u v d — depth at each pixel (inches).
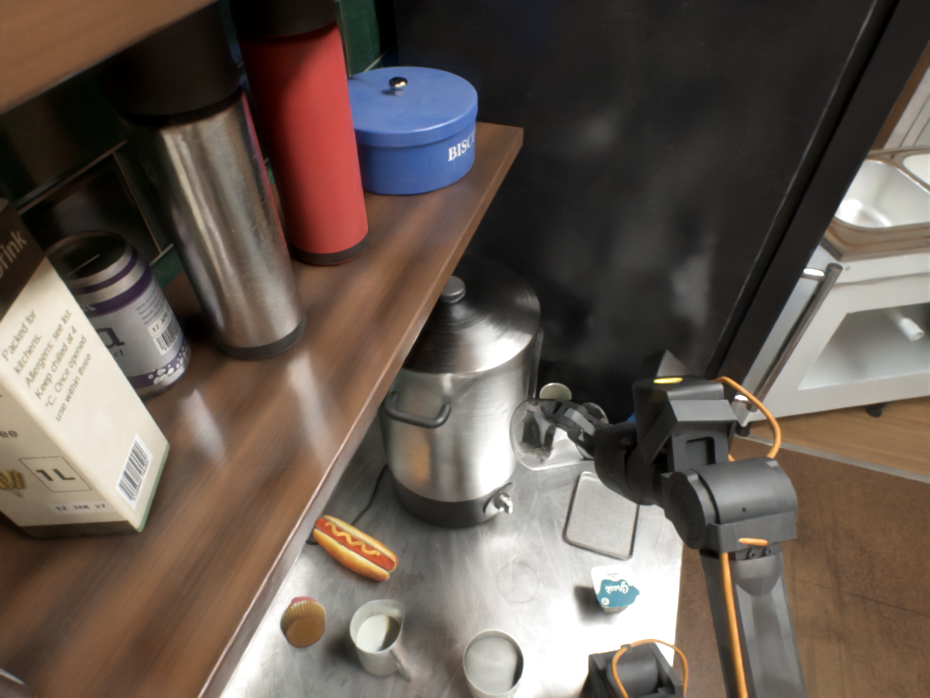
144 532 14.64
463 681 32.36
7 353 10.25
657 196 32.96
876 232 62.98
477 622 34.48
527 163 34.12
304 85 16.94
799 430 86.66
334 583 36.22
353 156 19.63
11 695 11.27
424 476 34.05
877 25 24.86
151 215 20.04
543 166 33.93
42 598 13.57
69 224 17.15
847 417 88.10
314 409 17.19
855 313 96.72
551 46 29.20
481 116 33.00
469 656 31.79
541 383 47.45
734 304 36.33
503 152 27.33
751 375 78.61
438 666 32.91
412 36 31.09
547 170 34.02
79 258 14.88
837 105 27.40
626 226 34.93
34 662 12.63
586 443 24.53
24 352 10.67
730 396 41.81
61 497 13.09
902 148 74.95
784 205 31.48
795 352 72.68
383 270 21.54
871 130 27.27
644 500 21.73
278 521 14.77
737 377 40.36
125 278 14.87
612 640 33.66
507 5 28.54
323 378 18.01
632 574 34.14
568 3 27.62
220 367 18.40
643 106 29.80
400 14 30.49
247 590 13.60
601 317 40.52
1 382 10.23
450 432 30.29
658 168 31.81
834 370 88.38
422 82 25.74
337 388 17.72
